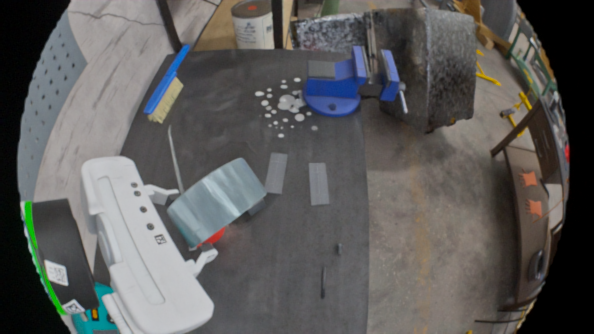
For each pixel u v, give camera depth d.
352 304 0.442
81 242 0.128
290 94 0.676
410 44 1.121
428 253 1.245
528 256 0.985
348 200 0.542
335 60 0.745
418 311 1.097
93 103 0.456
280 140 0.609
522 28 1.508
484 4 1.899
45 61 0.205
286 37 0.987
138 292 0.147
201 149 0.598
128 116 0.623
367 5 2.427
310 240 0.503
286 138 0.612
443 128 1.636
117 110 0.565
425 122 1.248
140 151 0.596
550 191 1.373
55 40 0.213
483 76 1.932
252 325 0.423
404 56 1.212
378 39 1.377
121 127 0.595
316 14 2.225
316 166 0.573
